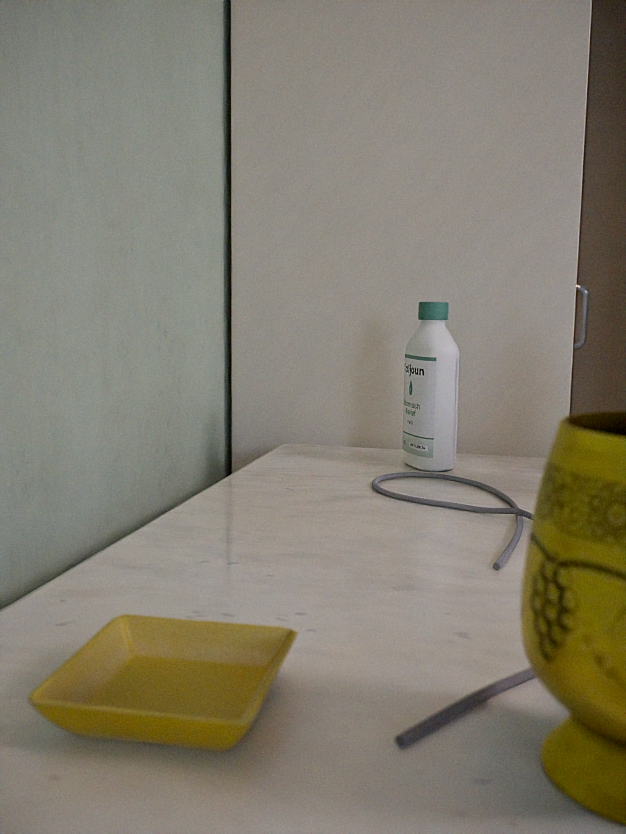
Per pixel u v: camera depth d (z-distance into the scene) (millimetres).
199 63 883
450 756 312
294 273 956
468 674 379
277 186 947
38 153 608
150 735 310
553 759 299
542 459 875
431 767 304
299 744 319
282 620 439
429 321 804
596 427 316
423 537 591
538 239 885
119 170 726
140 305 777
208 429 956
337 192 931
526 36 862
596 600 260
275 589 484
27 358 607
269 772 300
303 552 554
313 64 919
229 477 774
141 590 480
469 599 472
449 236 907
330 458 868
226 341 999
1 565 588
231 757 309
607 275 3495
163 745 317
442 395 793
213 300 953
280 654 359
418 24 886
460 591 485
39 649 400
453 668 385
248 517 638
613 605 257
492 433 924
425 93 894
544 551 280
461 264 908
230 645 378
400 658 395
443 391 793
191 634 382
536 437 913
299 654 398
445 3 877
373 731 329
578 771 287
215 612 449
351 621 439
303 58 921
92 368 697
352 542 577
